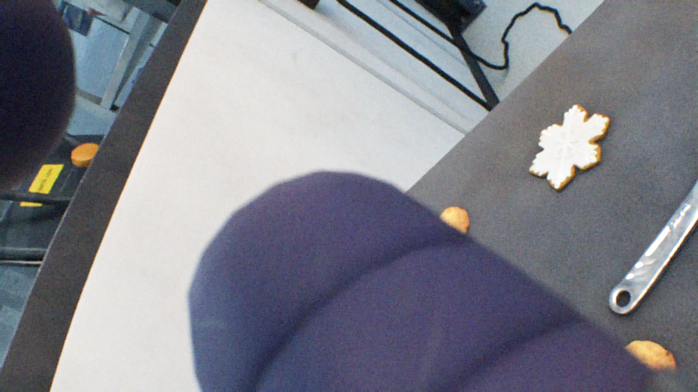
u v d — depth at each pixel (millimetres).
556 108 554
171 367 408
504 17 2073
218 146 639
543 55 1753
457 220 606
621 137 459
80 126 9700
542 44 1782
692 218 354
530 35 1866
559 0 1786
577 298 435
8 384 330
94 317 393
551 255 480
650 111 438
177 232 505
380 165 899
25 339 360
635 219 413
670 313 351
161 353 410
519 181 559
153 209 505
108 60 8703
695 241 354
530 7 1914
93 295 405
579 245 456
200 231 525
